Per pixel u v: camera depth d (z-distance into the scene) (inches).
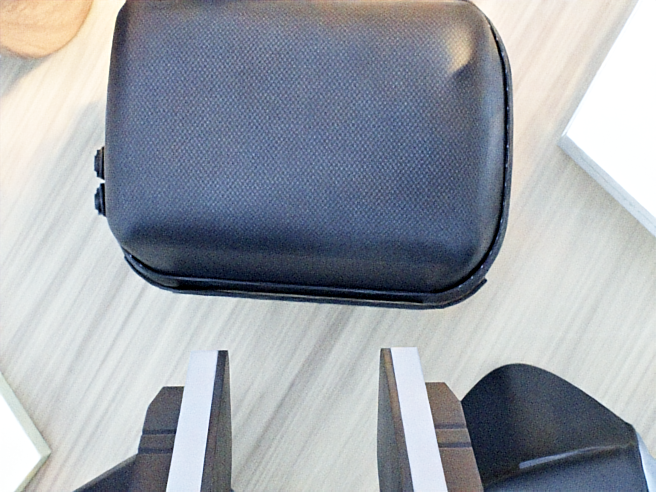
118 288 12.91
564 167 12.23
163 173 9.83
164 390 5.61
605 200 12.15
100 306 12.94
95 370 12.90
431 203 9.51
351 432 12.43
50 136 13.13
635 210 11.79
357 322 12.48
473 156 9.63
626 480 9.77
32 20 11.64
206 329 12.73
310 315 12.56
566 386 11.85
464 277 10.68
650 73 11.36
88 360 12.92
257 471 12.56
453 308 12.33
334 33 9.72
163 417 5.38
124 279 12.91
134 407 12.81
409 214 9.55
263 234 9.91
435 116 9.49
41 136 13.15
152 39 9.94
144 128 9.87
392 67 9.56
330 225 9.73
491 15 12.44
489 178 9.93
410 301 10.93
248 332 12.66
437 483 4.69
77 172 13.06
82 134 13.08
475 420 11.83
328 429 12.47
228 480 5.80
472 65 9.66
